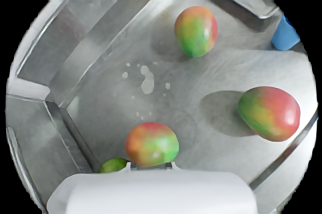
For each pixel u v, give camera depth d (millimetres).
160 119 354
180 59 357
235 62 316
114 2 412
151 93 369
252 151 285
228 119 308
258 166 278
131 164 199
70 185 129
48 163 296
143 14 392
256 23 310
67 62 439
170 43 370
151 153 267
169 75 360
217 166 303
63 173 309
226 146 302
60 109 464
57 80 444
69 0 316
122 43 416
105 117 402
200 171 52
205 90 330
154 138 269
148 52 386
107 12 415
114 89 404
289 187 240
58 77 444
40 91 478
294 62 275
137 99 379
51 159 310
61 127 414
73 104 447
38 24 315
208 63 335
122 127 382
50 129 375
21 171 181
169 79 359
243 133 295
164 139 272
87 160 405
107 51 408
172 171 51
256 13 284
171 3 385
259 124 226
